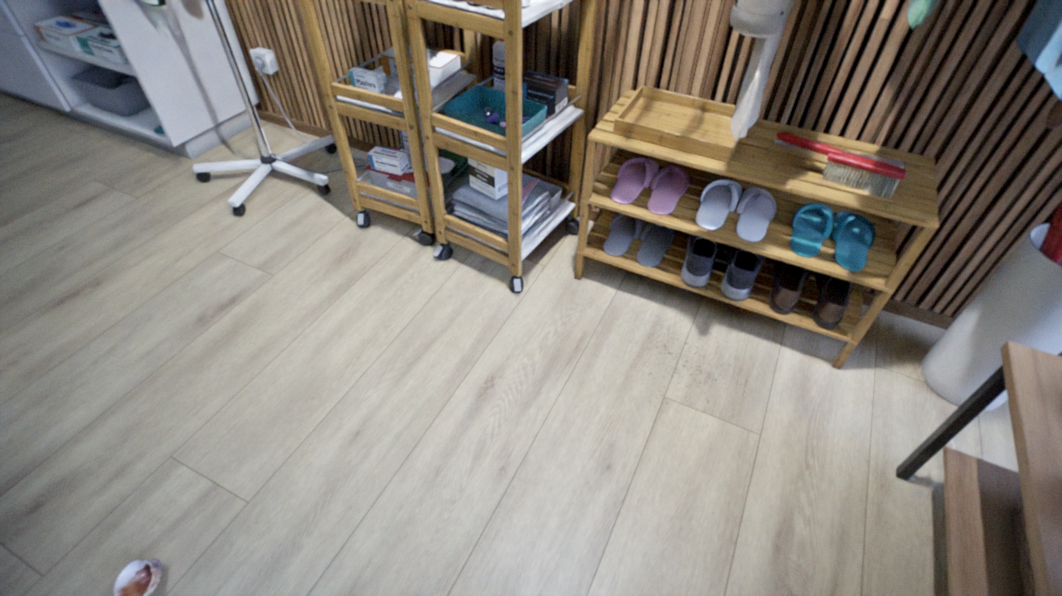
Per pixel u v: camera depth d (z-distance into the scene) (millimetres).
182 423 1345
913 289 1591
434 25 1750
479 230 1619
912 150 1361
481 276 1739
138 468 1261
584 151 1789
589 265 1787
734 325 1612
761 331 1598
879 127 1371
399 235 1876
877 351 1553
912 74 1262
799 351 1547
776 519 1207
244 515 1189
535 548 1153
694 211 1485
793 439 1348
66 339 1525
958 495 1081
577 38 1563
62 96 2211
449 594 1087
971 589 959
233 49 2167
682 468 1288
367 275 1732
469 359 1503
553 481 1259
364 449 1306
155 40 1898
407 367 1480
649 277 1752
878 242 1407
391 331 1569
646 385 1454
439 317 1611
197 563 1118
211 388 1419
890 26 1247
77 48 2005
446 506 1212
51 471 1251
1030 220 1356
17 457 1274
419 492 1234
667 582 1111
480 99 1568
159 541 1147
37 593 1073
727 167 1291
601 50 1556
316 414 1371
